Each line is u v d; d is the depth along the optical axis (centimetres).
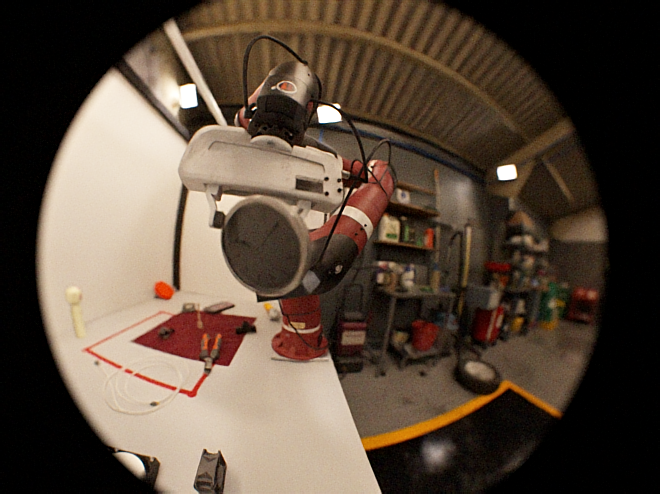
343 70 111.7
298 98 13.4
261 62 100.3
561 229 211.3
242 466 13.7
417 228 172.5
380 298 170.3
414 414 80.3
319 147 39.7
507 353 129.4
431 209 152.4
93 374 14.9
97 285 34.5
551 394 48.2
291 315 49.2
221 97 133.2
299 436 21.6
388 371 133.5
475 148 167.0
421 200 171.8
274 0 43.2
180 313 62.0
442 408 80.4
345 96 140.6
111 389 15.2
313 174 18.5
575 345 85.8
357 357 133.2
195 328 53.4
